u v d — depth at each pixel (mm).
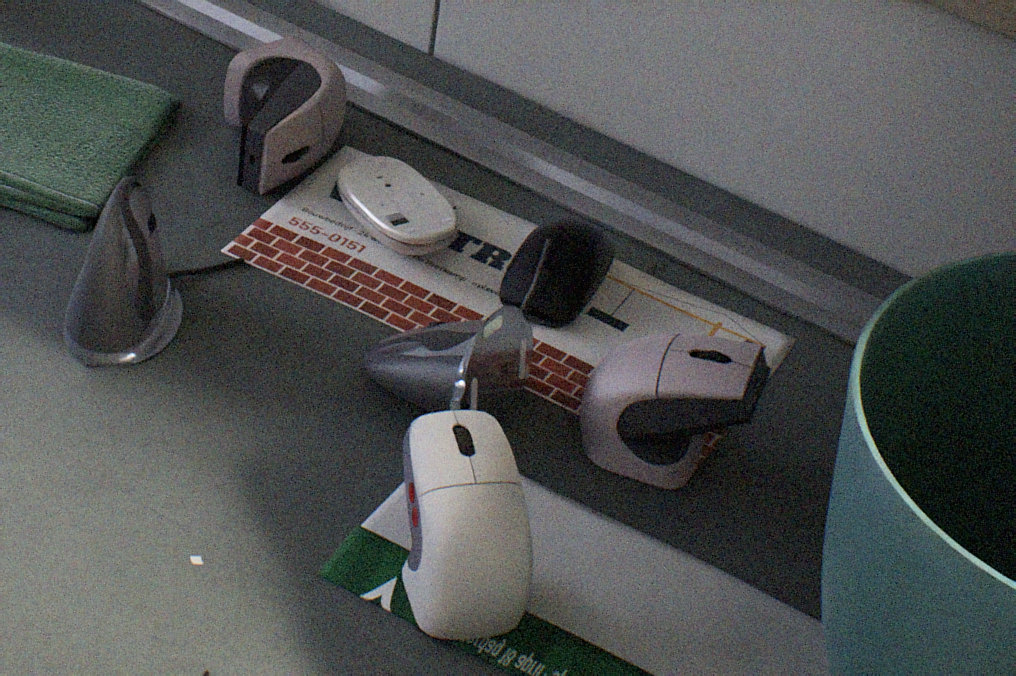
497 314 1521
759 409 1584
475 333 1528
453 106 1839
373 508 1478
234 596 1407
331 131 1751
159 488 1477
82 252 1663
